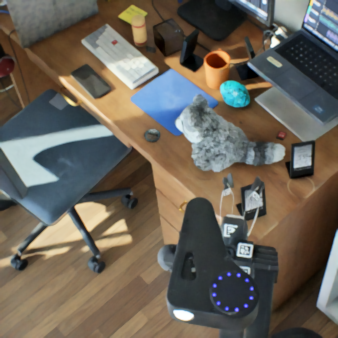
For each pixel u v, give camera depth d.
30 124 2.376
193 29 2.219
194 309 0.895
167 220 2.179
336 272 2.094
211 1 2.282
